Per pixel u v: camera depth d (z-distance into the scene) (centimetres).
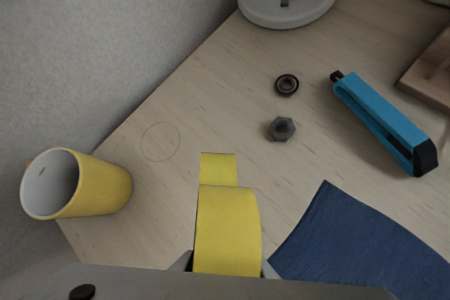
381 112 23.8
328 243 24.1
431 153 21.8
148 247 27.9
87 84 30.4
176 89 34.3
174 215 28.4
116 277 6.5
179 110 33.1
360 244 23.5
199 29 39.1
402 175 24.7
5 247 39.0
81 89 30.3
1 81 23.2
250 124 30.1
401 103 27.1
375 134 26.0
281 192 26.7
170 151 31.3
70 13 23.8
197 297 5.8
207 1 36.3
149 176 30.8
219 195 12.5
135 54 32.9
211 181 18.6
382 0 31.9
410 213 23.5
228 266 10.5
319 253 24.0
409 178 24.5
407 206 23.8
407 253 22.5
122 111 38.3
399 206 23.9
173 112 33.2
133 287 6.0
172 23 34.1
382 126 25.5
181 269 10.7
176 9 33.0
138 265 27.5
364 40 30.6
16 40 22.0
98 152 33.6
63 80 27.7
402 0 31.3
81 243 29.8
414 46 28.9
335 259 23.6
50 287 5.8
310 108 29.2
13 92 24.7
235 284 6.5
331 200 25.3
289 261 24.3
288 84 30.8
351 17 32.0
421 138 21.9
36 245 44.8
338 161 26.5
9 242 38.9
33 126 28.7
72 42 25.7
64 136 33.1
